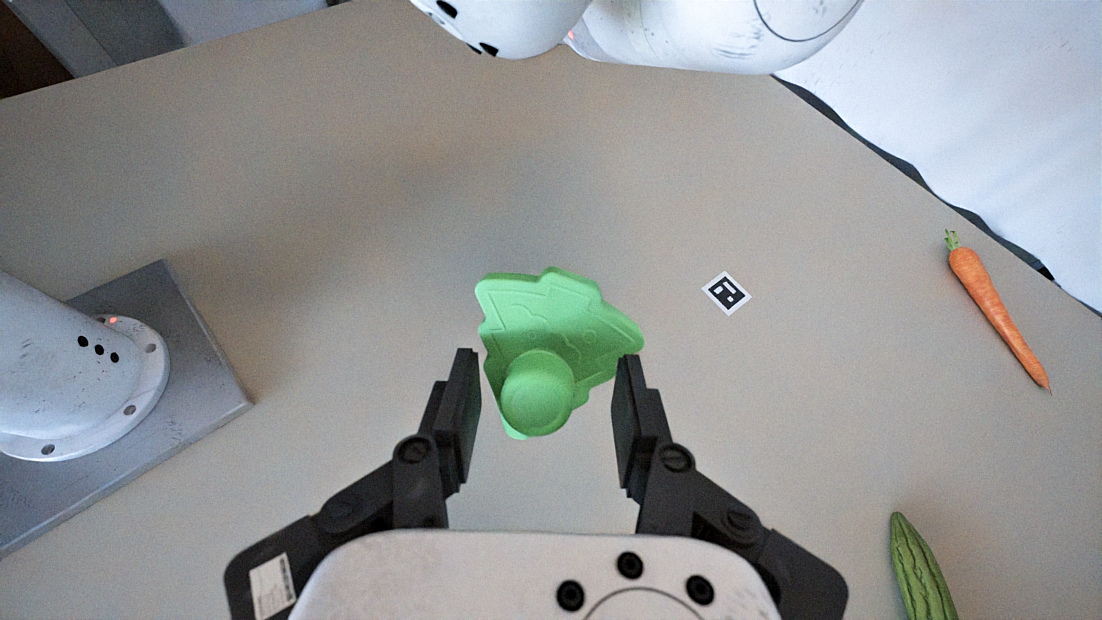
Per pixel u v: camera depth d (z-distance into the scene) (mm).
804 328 504
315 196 499
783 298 520
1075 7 469
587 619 81
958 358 513
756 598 87
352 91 582
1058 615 398
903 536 392
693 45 153
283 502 360
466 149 562
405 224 498
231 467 366
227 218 472
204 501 353
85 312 393
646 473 125
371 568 88
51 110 506
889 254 575
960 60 552
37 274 418
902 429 462
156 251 444
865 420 462
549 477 395
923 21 565
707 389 454
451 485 131
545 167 565
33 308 284
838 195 613
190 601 324
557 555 92
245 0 972
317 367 413
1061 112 505
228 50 587
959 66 556
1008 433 477
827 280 541
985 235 615
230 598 96
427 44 646
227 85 559
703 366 466
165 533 340
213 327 417
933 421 471
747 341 487
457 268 481
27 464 336
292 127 541
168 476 358
